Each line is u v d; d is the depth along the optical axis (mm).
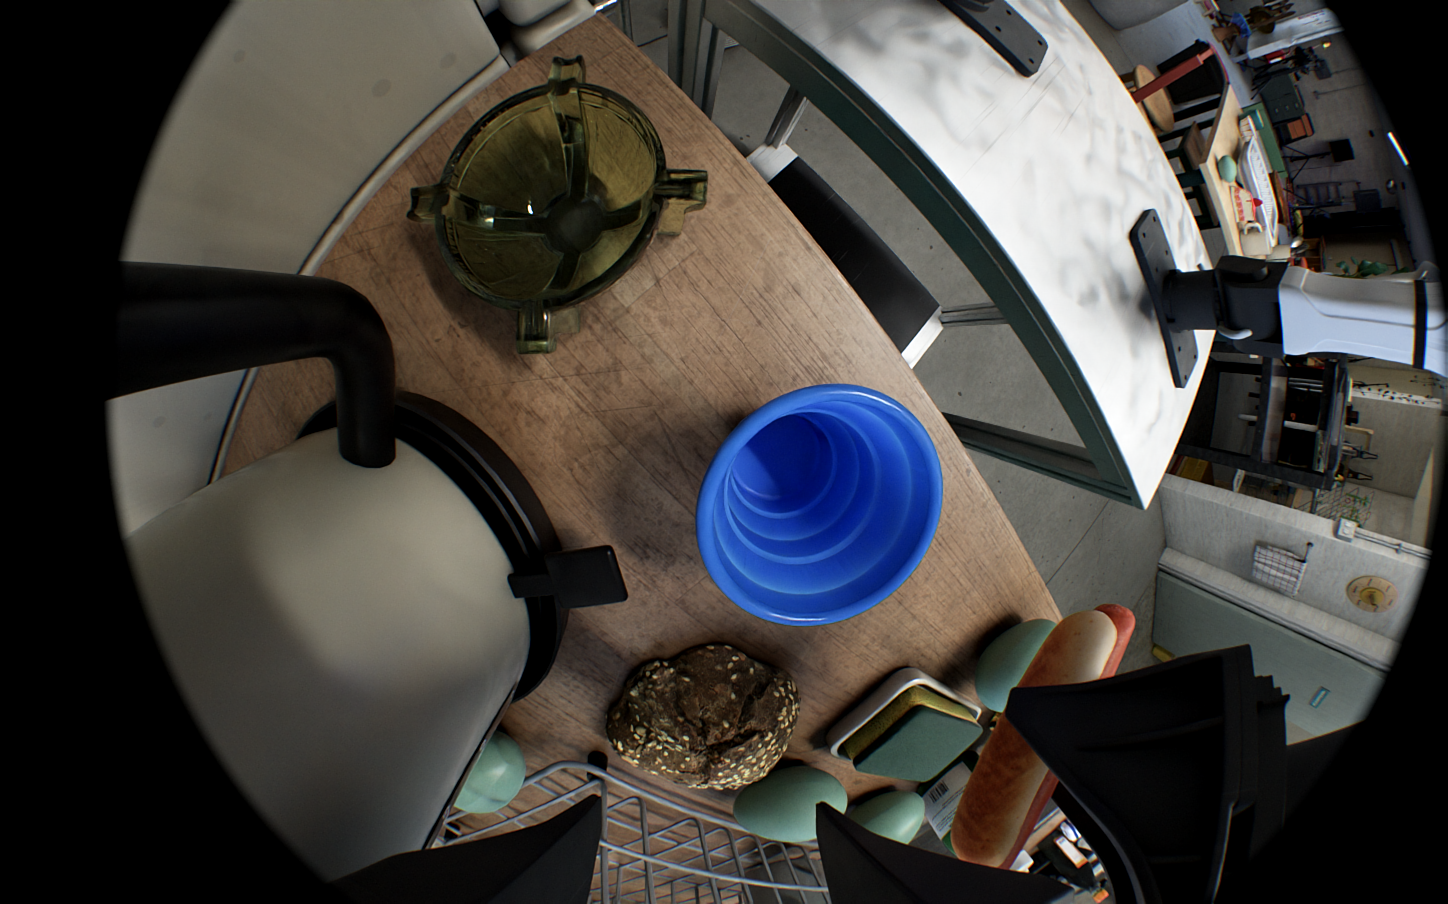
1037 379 1357
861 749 200
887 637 223
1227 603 1296
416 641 74
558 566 135
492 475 143
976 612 239
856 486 166
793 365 191
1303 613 767
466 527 121
